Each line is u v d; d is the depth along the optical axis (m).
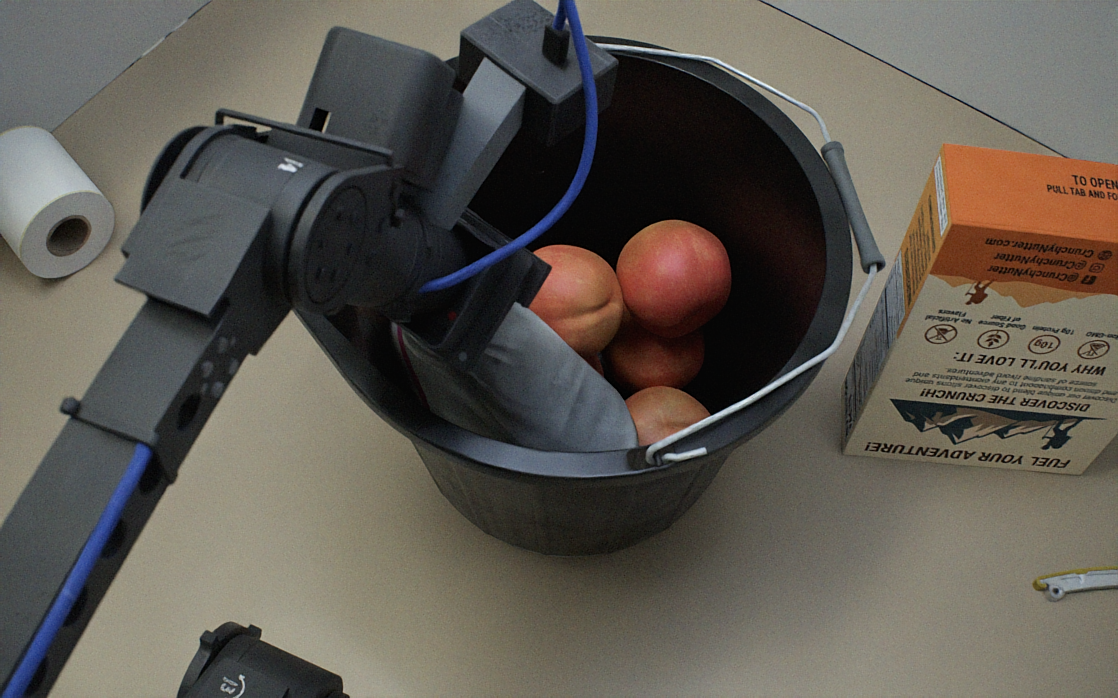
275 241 0.428
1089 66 0.997
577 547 0.821
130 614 0.847
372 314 0.781
